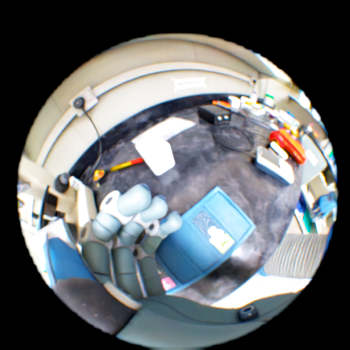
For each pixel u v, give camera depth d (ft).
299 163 0.423
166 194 0.573
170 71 0.526
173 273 0.368
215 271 0.348
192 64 0.435
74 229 0.364
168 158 0.569
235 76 0.641
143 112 0.903
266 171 0.495
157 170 0.594
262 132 0.709
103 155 0.970
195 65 0.456
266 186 0.472
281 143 0.457
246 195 0.482
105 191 0.684
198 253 0.398
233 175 0.550
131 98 0.686
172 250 0.424
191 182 0.579
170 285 0.333
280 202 0.402
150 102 0.863
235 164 0.581
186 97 0.964
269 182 0.477
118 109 0.715
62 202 0.377
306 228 1.222
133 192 0.225
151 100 0.844
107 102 0.550
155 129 0.896
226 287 0.285
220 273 0.336
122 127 0.909
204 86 0.883
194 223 0.465
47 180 0.220
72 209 0.486
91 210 0.518
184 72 0.584
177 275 0.361
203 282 0.330
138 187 0.239
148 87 0.655
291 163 0.482
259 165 0.507
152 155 0.500
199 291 0.306
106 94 0.454
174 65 0.422
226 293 0.264
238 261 0.343
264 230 0.373
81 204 0.477
